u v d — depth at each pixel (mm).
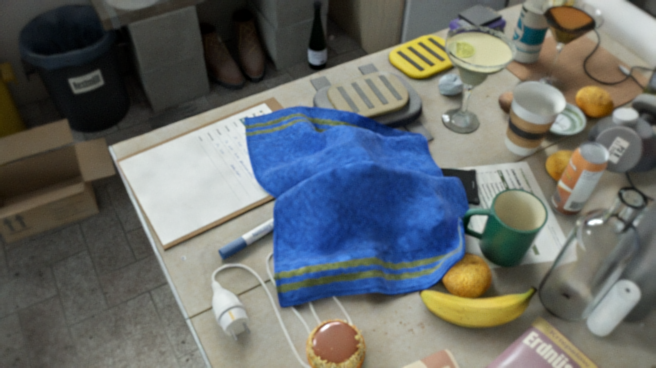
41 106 2178
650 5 2370
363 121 995
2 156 1765
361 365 732
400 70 1149
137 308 1600
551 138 1027
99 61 1882
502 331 770
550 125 933
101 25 1965
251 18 2338
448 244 853
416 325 775
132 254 1723
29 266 1687
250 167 964
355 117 993
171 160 973
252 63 2254
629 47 1213
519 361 719
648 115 985
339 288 795
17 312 1583
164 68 2038
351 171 824
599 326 750
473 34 964
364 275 794
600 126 993
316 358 709
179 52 2021
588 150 820
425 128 1031
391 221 863
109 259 1709
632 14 1203
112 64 1953
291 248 850
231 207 905
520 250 799
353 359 708
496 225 785
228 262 840
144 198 915
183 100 2186
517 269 837
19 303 1602
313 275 785
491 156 994
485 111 1074
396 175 857
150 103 2148
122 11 1828
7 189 1828
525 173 968
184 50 2025
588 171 814
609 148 930
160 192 924
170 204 908
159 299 1621
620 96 1106
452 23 1198
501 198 821
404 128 1039
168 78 2078
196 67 2112
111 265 1695
